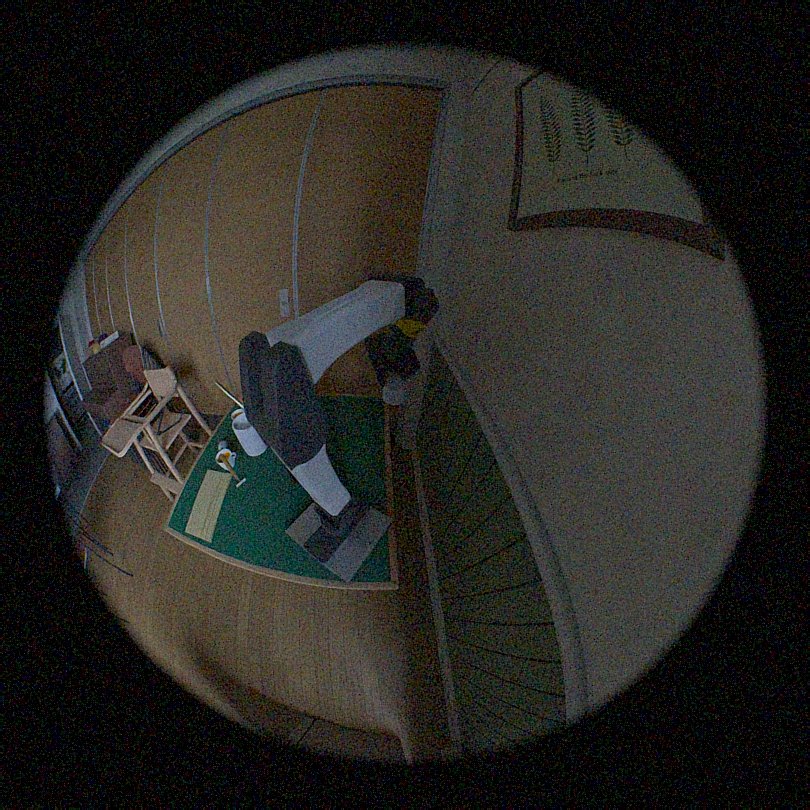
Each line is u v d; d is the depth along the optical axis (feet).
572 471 0.786
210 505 1.271
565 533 0.728
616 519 0.464
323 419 0.675
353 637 1.779
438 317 3.339
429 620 2.157
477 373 1.950
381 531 1.489
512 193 0.889
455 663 1.167
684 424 0.238
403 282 0.832
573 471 0.779
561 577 0.619
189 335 2.859
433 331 3.417
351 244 2.592
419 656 1.577
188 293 2.316
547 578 0.655
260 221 1.996
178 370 3.262
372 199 2.147
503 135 0.641
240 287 2.635
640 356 0.433
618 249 0.393
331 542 1.318
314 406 0.613
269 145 0.977
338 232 2.434
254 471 1.754
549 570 0.673
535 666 0.355
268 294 2.852
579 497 0.706
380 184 1.985
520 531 1.070
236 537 1.164
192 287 2.279
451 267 2.606
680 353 0.244
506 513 1.266
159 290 1.926
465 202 1.840
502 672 0.526
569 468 0.810
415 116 1.032
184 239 1.558
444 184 1.933
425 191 2.106
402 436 5.047
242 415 1.848
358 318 0.725
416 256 2.814
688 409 0.223
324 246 2.544
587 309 0.679
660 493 0.293
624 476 0.484
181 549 1.820
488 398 1.729
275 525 1.380
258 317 3.065
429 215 2.324
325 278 2.881
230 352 3.353
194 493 1.303
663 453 0.318
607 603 0.293
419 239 2.638
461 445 2.232
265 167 1.307
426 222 2.398
